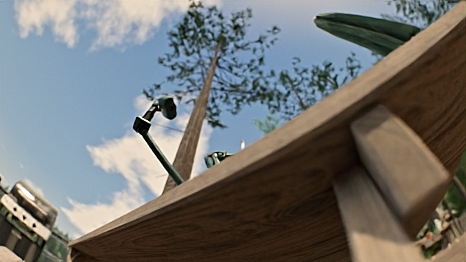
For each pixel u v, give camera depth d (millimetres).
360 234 88
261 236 268
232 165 188
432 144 151
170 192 242
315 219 235
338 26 967
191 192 206
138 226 269
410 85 109
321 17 1200
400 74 107
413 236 107
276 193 191
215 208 212
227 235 265
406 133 88
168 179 3270
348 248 367
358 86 134
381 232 76
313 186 185
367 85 127
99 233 363
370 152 105
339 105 138
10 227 684
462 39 67
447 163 176
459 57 79
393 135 95
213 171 205
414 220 71
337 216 235
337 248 351
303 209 215
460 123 125
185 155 3696
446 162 174
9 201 772
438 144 149
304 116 162
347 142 147
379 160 95
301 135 150
